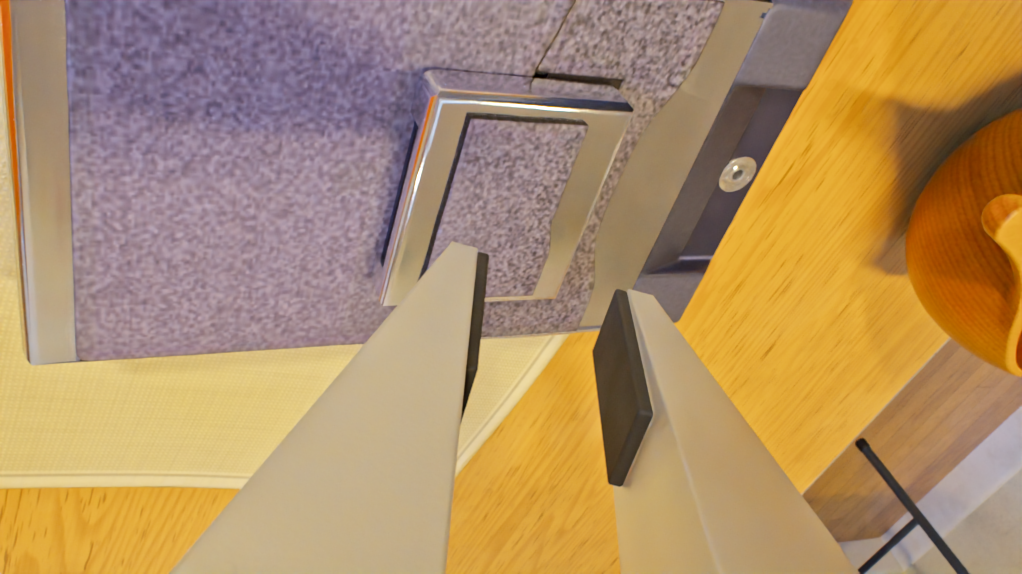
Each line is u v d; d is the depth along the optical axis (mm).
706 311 312
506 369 288
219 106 154
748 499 87
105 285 171
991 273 265
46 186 153
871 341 373
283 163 167
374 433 79
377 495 71
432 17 158
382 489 72
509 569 393
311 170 170
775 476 93
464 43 164
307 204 175
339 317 200
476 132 165
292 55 153
